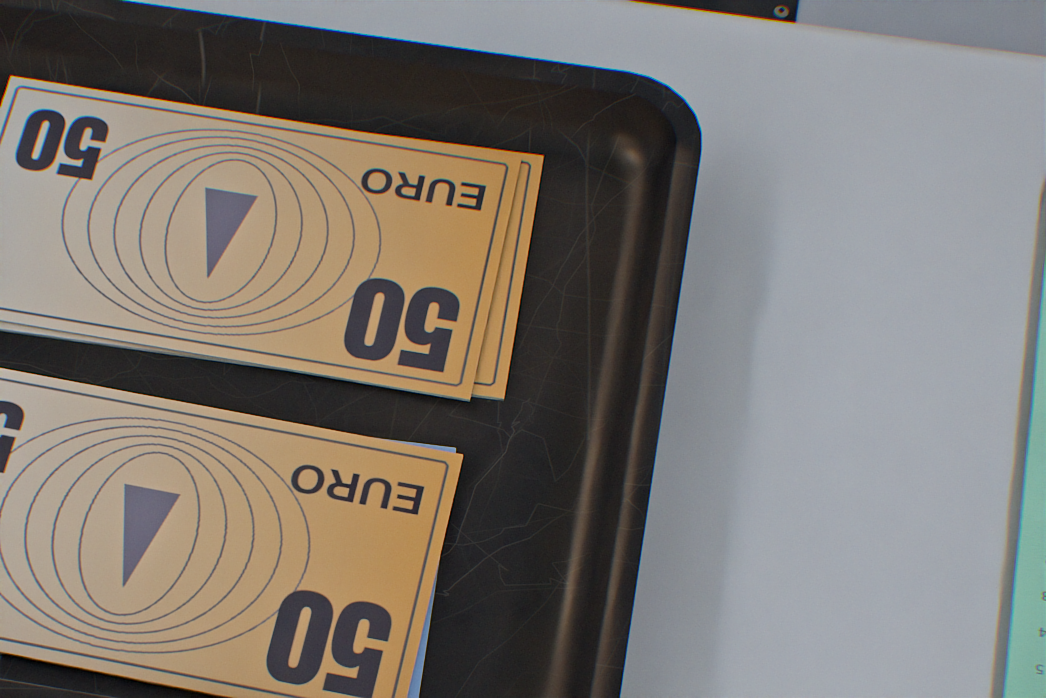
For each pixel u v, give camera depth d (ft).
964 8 3.836
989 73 2.328
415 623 2.039
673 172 2.188
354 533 2.078
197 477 2.104
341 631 2.035
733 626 2.059
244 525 2.082
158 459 2.112
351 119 2.286
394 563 2.065
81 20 2.278
